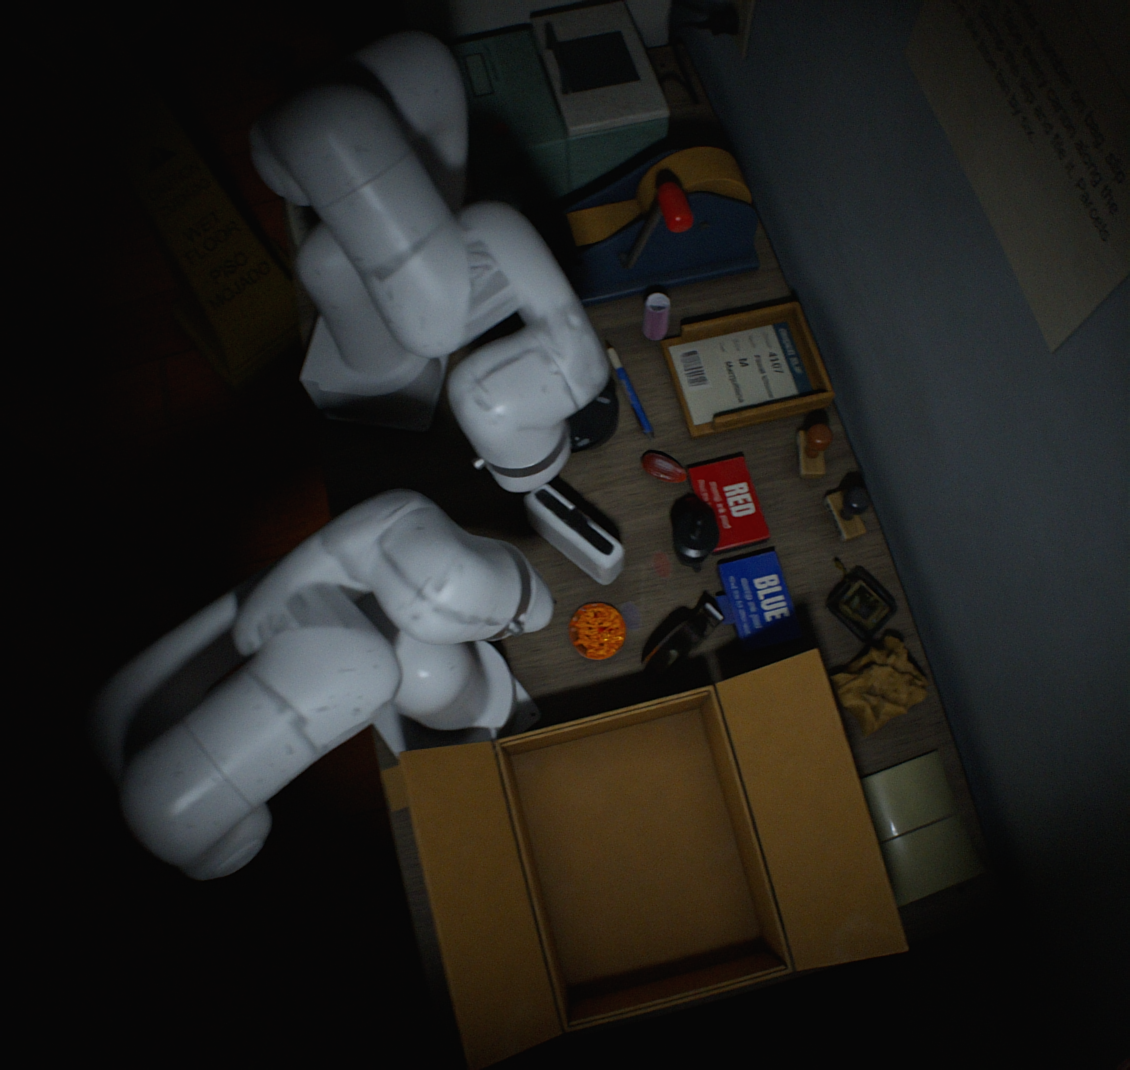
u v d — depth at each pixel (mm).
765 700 816
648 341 1080
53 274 2200
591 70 1040
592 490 1029
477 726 880
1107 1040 760
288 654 567
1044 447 678
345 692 567
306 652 567
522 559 679
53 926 1744
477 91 1055
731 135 1200
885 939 730
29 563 1974
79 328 2147
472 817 790
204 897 1755
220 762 536
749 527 988
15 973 1718
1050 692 754
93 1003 1698
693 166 954
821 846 771
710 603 987
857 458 1077
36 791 1825
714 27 1035
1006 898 926
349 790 1808
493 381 647
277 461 2018
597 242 1100
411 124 646
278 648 570
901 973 1358
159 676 644
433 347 630
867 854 747
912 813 915
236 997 1697
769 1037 1484
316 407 1072
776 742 806
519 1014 742
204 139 2303
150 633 1916
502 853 797
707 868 905
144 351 2118
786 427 1042
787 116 995
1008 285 667
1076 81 521
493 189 1085
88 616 1932
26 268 2211
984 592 837
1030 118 577
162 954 1724
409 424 1053
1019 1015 944
